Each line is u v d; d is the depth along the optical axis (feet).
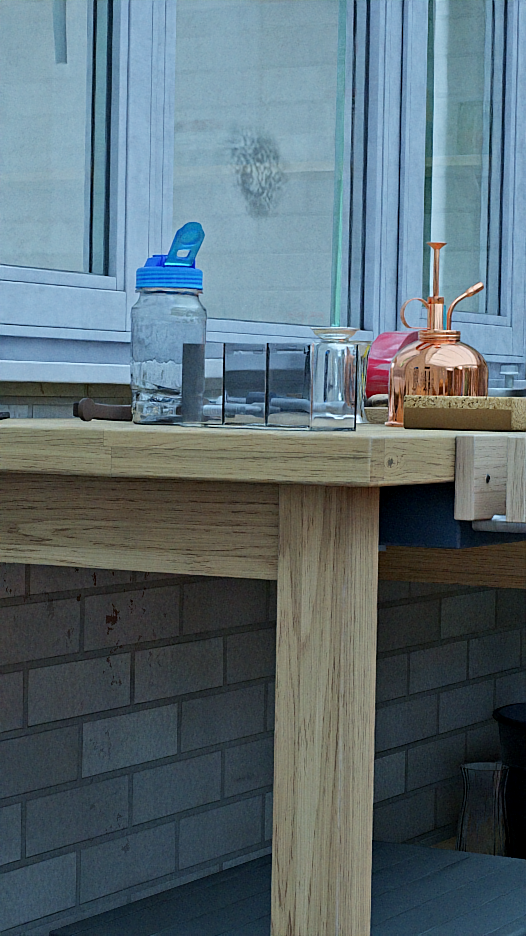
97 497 6.818
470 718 11.855
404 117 11.289
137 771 8.943
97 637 8.653
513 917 8.098
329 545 6.376
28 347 8.521
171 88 9.386
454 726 11.675
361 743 6.485
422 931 7.857
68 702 8.491
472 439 6.558
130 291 9.068
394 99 11.243
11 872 8.200
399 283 11.322
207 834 9.451
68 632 8.475
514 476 6.496
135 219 9.083
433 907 8.231
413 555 8.913
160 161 9.311
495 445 6.688
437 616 11.440
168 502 6.694
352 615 6.406
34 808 8.316
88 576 8.583
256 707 9.790
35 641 8.285
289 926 6.465
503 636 12.214
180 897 8.333
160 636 9.063
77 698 8.545
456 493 6.587
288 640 6.447
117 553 6.787
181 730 9.234
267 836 9.919
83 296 8.769
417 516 6.705
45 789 8.375
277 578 6.465
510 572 8.710
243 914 8.059
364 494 6.448
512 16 12.491
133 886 8.946
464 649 11.755
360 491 6.424
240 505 6.573
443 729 11.553
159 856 9.114
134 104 9.047
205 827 9.434
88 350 8.884
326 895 6.404
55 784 8.433
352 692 6.423
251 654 9.734
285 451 6.230
